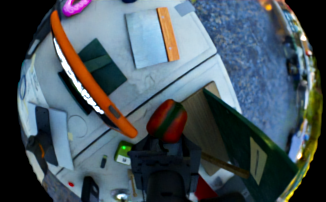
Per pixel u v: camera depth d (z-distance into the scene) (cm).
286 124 241.6
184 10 30.8
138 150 19.6
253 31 134.9
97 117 30.0
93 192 26.9
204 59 36.4
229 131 28.9
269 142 12.0
